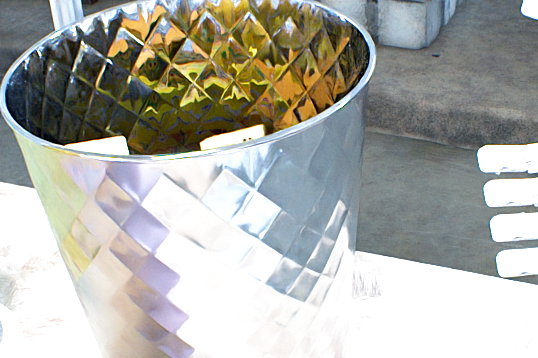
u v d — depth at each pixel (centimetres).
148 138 72.2
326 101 67.3
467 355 75.2
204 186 50.3
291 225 54.7
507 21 278.2
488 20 279.4
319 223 56.5
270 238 54.4
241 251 54.1
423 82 247.4
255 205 52.3
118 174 49.9
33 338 79.9
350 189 58.6
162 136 72.6
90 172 50.5
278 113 71.2
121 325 59.5
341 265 61.7
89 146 56.5
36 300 84.2
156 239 52.8
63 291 85.0
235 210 51.9
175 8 67.8
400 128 245.0
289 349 61.5
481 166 50.9
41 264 88.6
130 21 67.2
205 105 72.2
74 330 80.5
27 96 60.9
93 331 64.6
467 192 222.2
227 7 67.8
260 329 58.9
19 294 85.0
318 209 55.7
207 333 58.0
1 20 306.0
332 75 65.6
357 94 53.2
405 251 204.9
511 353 75.0
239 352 59.7
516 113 232.1
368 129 248.4
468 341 76.6
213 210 51.5
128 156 48.6
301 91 68.9
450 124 238.5
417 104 240.9
